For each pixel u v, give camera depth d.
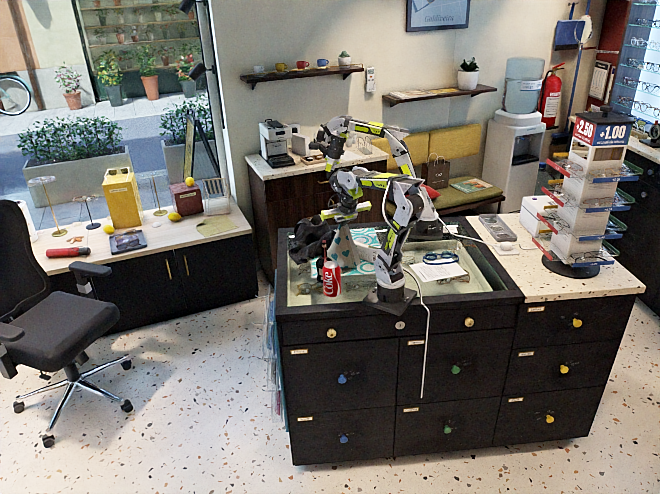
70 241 2.832
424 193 1.958
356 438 1.909
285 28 2.857
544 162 3.963
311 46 2.965
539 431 1.983
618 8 3.564
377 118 3.364
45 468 2.079
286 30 2.864
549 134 4.069
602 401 2.314
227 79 2.857
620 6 3.539
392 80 3.280
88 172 4.759
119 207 2.898
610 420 2.210
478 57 3.464
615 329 1.740
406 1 3.071
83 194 4.832
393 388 1.790
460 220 2.159
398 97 3.191
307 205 2.970
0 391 2.503
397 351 1.703
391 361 1.724
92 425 2.291
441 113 3.552
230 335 2.871
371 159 2.989
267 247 3.092
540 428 1.974
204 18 2.831
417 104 3.439
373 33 3.081
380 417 1.861
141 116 8.118
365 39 3.078
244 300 3.182
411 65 3.285
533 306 1.654
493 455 2.075
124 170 4.888
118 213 2.913
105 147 4.842
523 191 3.758
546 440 2.016
